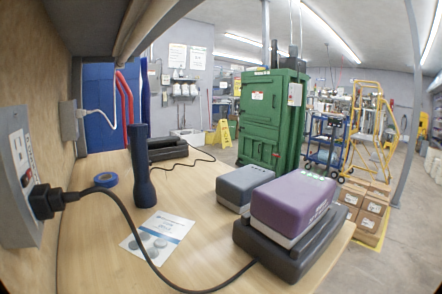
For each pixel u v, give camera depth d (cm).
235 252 24.5
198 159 63.8
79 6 19.0
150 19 19.9
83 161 55.2
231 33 487.4
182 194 41.1
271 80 222.1
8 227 6.2
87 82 97.8
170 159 63.6
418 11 121.4
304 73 234.8
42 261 11.7
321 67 827.2
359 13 230.3
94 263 18.2
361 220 116.5
